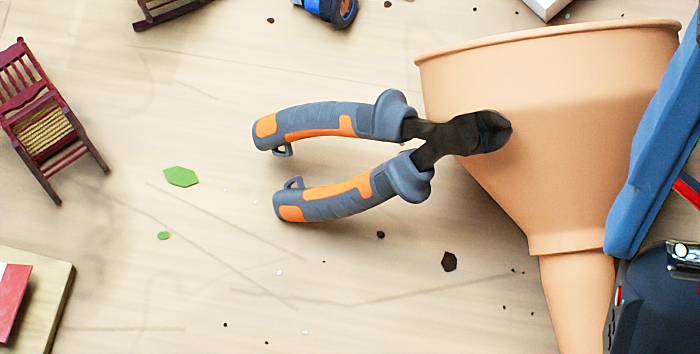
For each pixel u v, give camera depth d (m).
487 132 0.888
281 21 1.062
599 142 0.894
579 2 1.044
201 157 1.038
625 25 0.883
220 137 1.041
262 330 0.997
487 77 0.890
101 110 1.056
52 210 1.037
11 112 1.062
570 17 1.042
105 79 1.063
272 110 1.043
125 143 1.047
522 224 0.937
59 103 1.013
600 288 0.929
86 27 1.076
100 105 1.057
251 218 1.021
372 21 1.055
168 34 1.068
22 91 1.028
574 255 0.926
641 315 0.654
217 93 1.051
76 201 1.037
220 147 1.039
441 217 1.008
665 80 0.611
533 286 0.988
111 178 1.040
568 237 0.922
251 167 1.032
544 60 0.878
